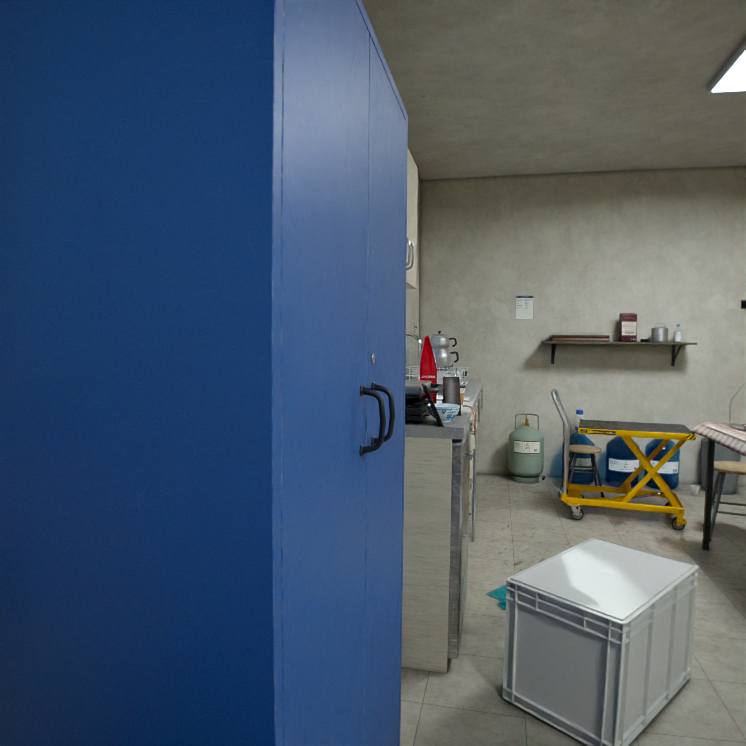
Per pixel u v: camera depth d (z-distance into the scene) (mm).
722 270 4480
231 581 622
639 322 4653
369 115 1018
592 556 1959
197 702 641
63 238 656
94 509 662
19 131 665
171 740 652
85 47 638
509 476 4914
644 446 4686
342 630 897
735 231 4442
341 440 872
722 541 3237
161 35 613
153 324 631
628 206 4631
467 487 2269
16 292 676
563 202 4755
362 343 996
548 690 1667
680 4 2292
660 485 3501
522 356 4895
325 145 763
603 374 4741
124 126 629
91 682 677
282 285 621
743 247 4433
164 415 633
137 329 636
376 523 1145
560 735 1611
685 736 1586
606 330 4719
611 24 2473
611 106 3365
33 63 657
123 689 665
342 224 854
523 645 1735
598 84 3078
